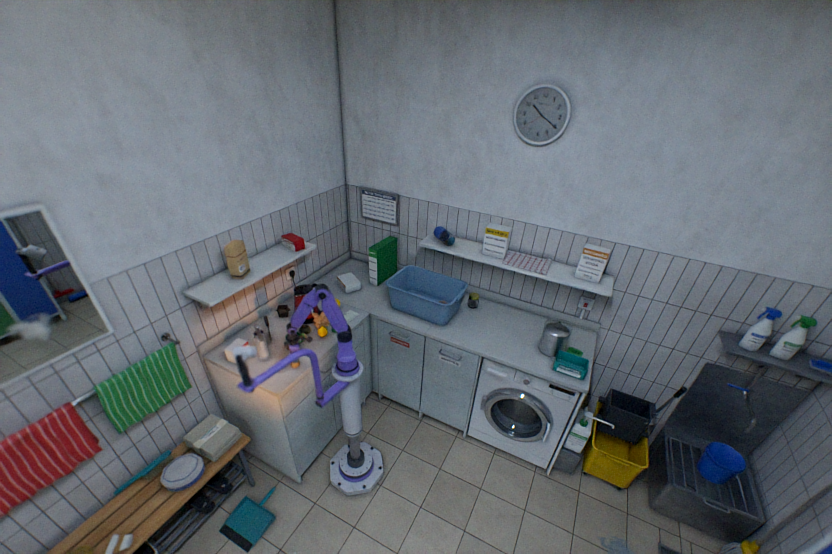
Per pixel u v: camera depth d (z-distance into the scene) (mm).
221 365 2027
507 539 2170
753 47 1513
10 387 1367
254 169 2047
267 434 2223
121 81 1396
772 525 1999
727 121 1660
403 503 2320
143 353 1784
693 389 2341
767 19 1457
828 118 1511
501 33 1890
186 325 1951
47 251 1330
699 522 2230
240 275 1973
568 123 1941
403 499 2341
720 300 2027
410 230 2759
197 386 2132
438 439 2729
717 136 1700
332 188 2702
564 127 1927
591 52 1761
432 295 2701
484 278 2667
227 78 1756
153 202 1624
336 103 2471
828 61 1432
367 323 2542
